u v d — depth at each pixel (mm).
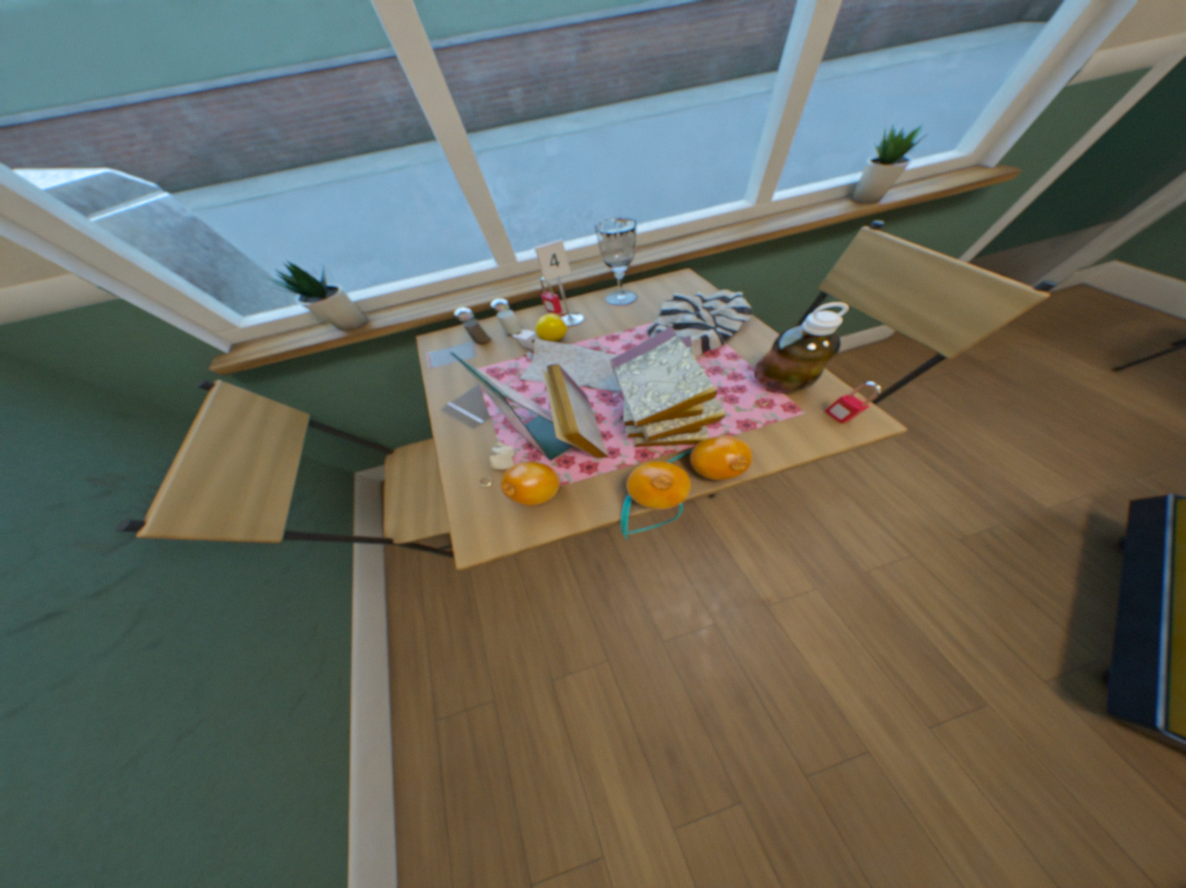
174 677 559
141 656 537
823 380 511
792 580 981
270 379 756
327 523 1007
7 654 432
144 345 610
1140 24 616
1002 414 1237
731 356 561
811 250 891
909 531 1028
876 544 1016
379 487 1321
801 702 819
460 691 903
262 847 559
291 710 691
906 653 854
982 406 1266
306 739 691
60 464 555
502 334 668
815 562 1003
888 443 1214
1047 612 875
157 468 677
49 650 461
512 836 736
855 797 719
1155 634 697
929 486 1105
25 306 505
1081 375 1304
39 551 494
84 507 557
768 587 976
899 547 1004
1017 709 774
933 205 874
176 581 621
